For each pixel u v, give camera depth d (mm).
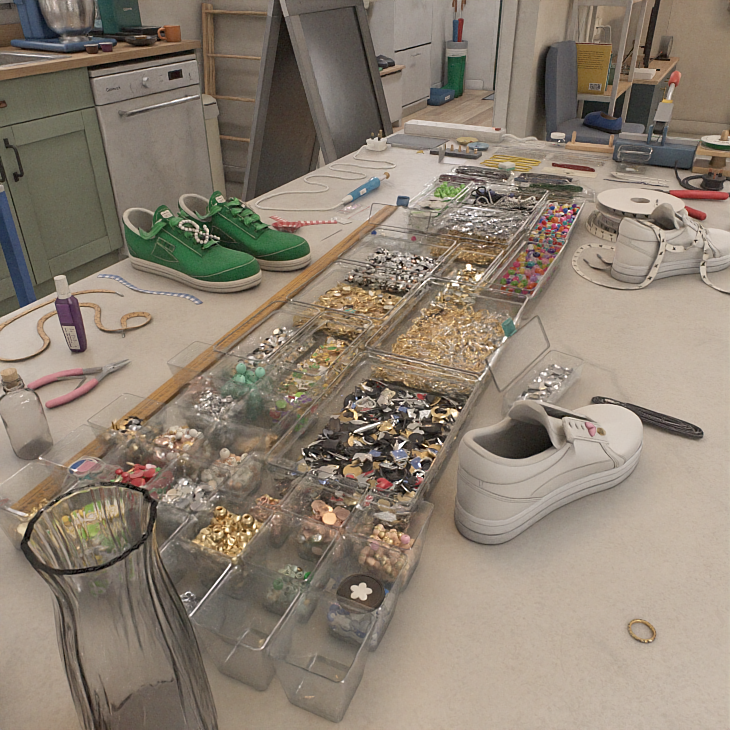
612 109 3601
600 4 3402
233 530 555
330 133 2443
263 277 1117
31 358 894
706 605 551
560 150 1837
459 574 579
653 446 729
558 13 3324
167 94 2889
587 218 1337
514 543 610
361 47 2697
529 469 572
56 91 2431
